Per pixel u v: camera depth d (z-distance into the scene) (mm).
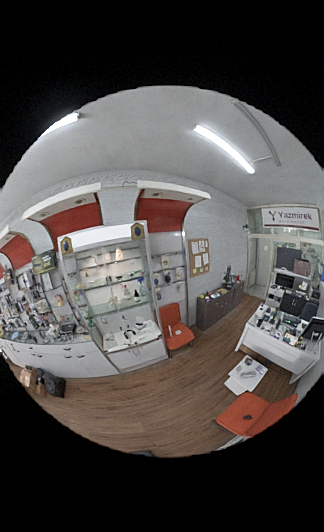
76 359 773
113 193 1084
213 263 2161
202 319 2033
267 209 1808
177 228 1582
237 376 657
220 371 1064
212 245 2055
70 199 481
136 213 1163
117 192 1105
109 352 1015
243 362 812
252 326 1084
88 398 459
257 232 3102
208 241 1962
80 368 796
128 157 688
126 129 272
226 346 1526
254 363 714
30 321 549
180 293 1871
